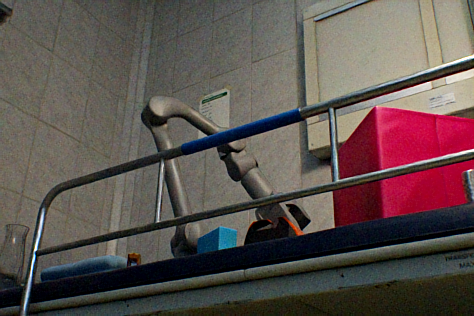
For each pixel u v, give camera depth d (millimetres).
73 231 2079
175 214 1398
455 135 1172
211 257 1104
